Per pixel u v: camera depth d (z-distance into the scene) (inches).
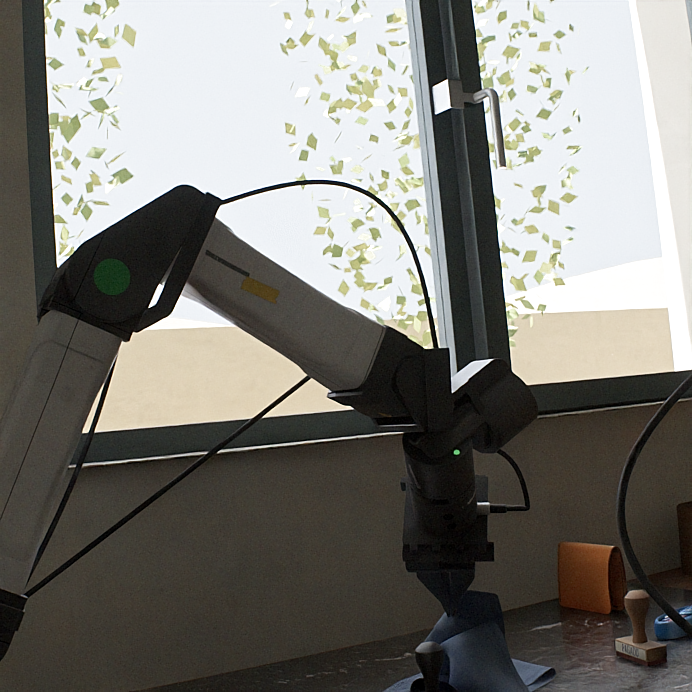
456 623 37.73
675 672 38.10
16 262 42.80
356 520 49.64
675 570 58.52
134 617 43.79
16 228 42.93
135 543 44.16
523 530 54.58
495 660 36.70
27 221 43.19
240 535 46.61
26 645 41.40
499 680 35.79
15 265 42.77
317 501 48.71
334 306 31.98
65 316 28.28
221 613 45.78
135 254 28.76
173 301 29.03
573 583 51.23
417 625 50.76
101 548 43.40
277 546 47.46
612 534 57.71
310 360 31.90
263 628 46.70
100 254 28.36
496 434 33.89
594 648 43.10
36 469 27.93
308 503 48.47
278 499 47.72
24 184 43.27
